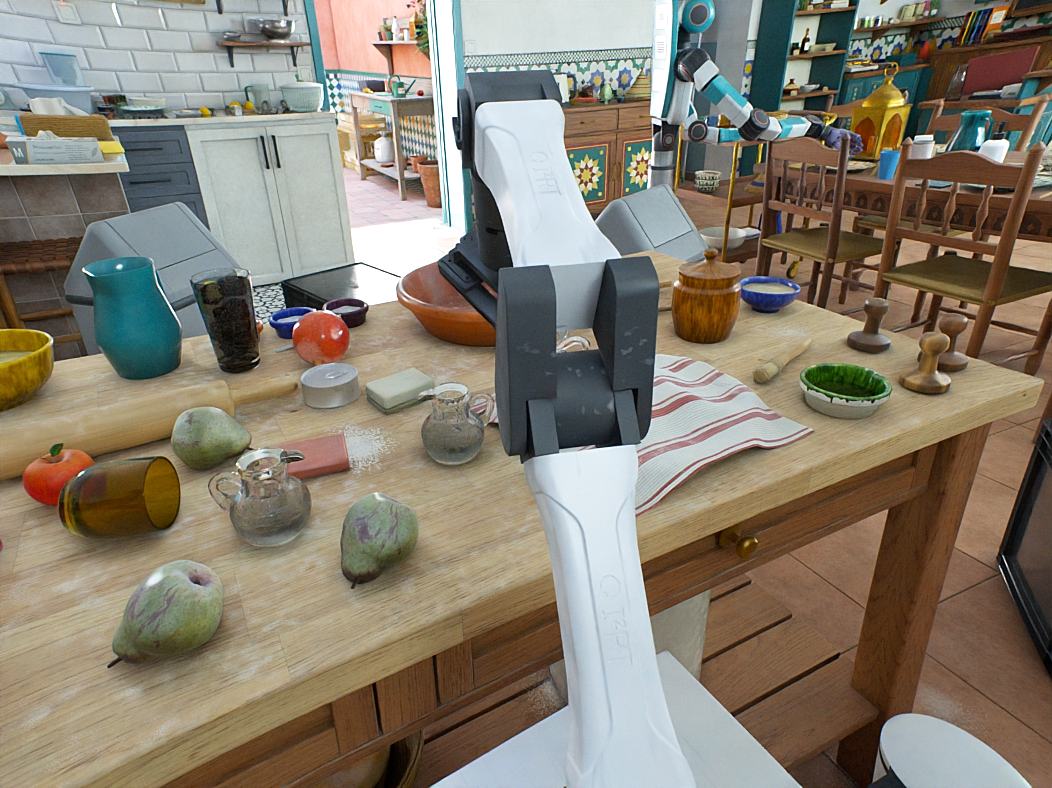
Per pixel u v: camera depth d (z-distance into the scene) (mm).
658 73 3081
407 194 6719
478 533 725
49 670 596
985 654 1647
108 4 3840
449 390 849
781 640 1411
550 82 526
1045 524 1690
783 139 3609
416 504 774
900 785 1092
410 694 706
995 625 1722
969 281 2586
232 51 4036
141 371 1077
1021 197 2267
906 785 1089
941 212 2662
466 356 1139
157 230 2149
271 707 568
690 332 1154
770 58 5861
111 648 610
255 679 571
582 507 404
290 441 907
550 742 590
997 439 2454
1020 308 3531
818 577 1853
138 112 3667
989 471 2283
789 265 4311
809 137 3048
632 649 392
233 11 4085
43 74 3820
